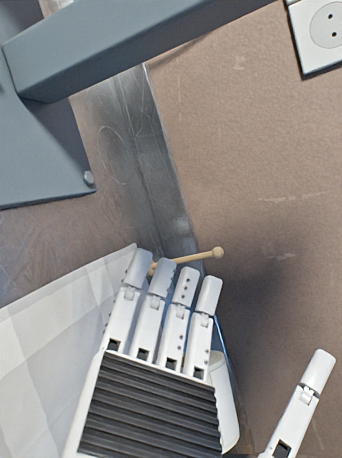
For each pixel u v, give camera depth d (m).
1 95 0.246
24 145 0.256
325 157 0.429
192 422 0.177
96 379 0.175
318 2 0.391
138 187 0.455
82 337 0.283
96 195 0.355
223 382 0.325
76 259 0.300
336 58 0.396
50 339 0.250
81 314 0.289
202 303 0.251
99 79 0.271
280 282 0.478
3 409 0.203
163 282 0.246
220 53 0.445
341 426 0.491
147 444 0.155
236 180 0.470
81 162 0.321
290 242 0.463
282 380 0.506
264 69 0.431
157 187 0.469
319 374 0.223
